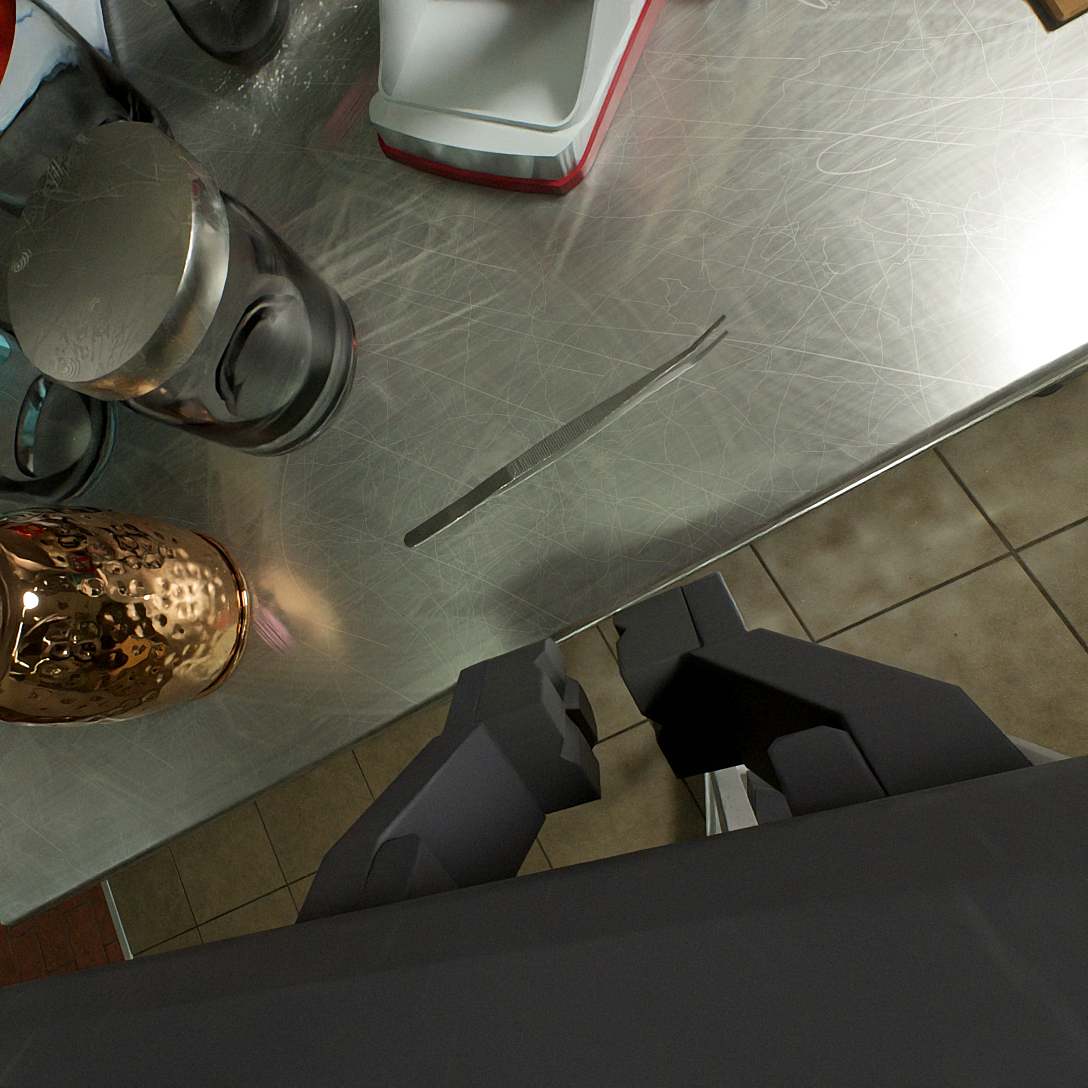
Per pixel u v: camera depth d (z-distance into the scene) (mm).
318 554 272
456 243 253
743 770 869
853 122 200
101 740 318
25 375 356
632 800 1065
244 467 291
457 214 254
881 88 198
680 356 205
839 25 203
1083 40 179
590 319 230
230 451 294
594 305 230
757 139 211
